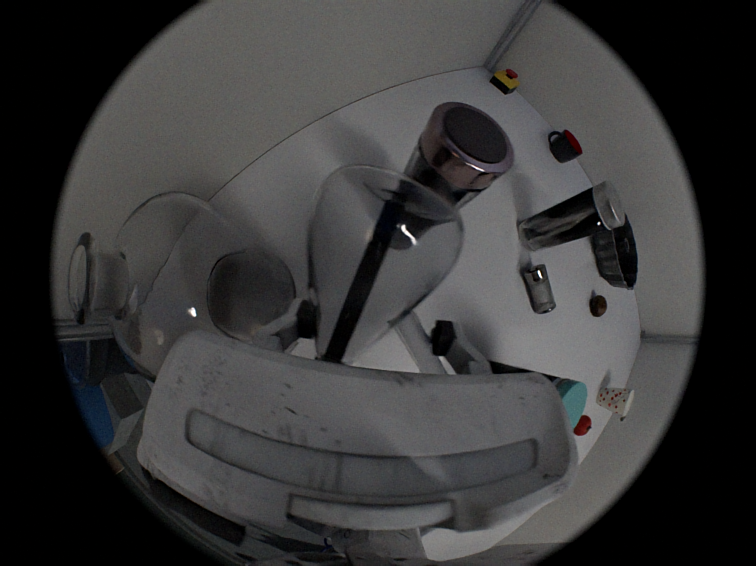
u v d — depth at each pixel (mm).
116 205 132
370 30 197
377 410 74
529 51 299
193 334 80
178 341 73
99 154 65
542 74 339
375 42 229
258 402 66
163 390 52
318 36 168
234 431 55
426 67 367
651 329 415
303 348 310
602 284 426
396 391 82
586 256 419
